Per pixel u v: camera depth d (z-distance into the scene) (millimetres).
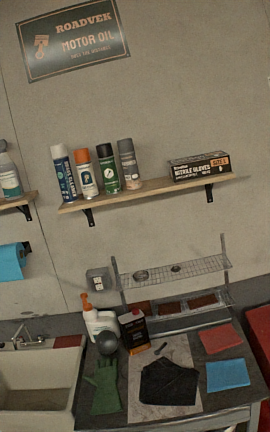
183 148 1422
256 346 1365
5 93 1380
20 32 1301
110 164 1320
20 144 1442
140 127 1405
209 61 1313
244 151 1413
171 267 1576
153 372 1267
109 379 1281
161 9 1257
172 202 1489
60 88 1370
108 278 1542
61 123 1411
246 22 1250
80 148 1359
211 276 1584
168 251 1554
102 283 1543
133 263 1577
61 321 1687
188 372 1200
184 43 1296
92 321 1537
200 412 1007
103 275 1531
